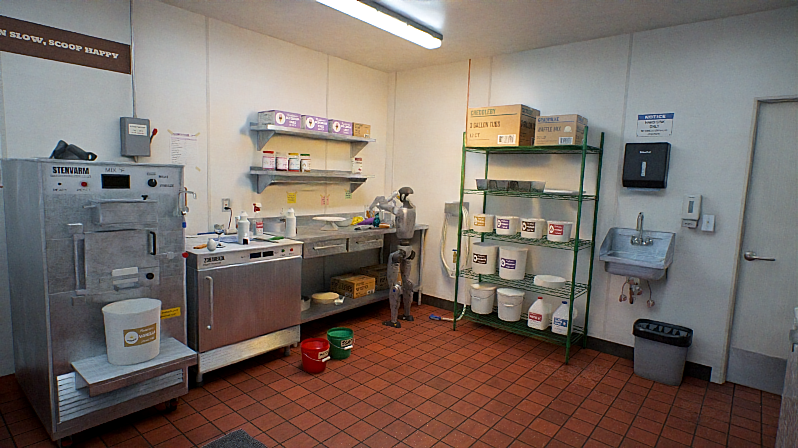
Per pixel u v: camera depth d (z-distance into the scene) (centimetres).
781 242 290.7
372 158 489.8
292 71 397.2
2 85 248.5
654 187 322.2
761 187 295.6
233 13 324.7
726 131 300.1
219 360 280.5
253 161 375.9
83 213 200.6
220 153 352.4
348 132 420.9
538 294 395.7
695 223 306.7
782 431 194.1
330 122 405.6
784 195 288.3
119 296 215.6
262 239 319.0
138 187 217.2
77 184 197.7
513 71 398.0
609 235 339.6
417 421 248.9
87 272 201.4
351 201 471.2
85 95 279.3
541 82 381.8
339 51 414.8
